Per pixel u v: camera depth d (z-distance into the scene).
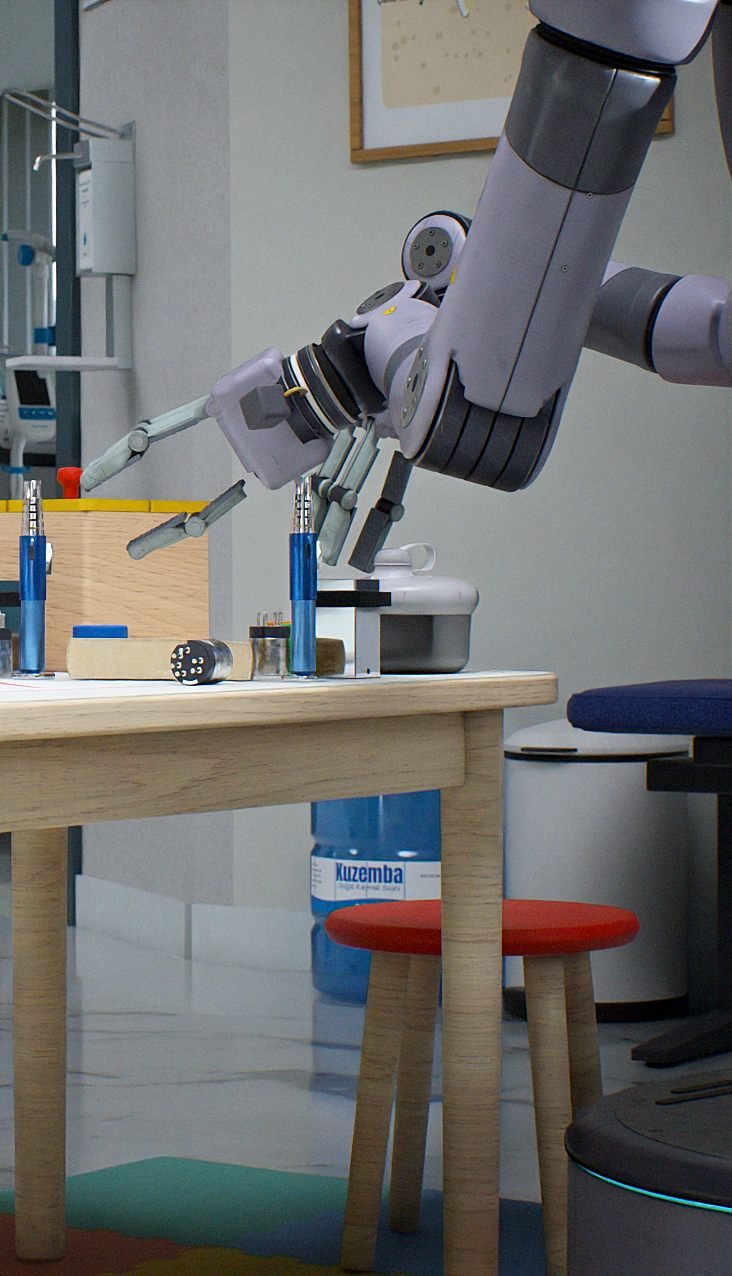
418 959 2.844
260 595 4.963
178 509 2.658
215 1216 2.952
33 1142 2.757
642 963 4.260
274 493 4.952
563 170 1.883
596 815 4.263
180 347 5.108
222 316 5.025
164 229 5.181
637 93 1.864
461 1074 2.487
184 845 5.066
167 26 5.176
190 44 5.079
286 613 4.931
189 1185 3.107
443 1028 2.505
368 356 2.228
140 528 2.619
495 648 4.695
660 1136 1.868
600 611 4.586
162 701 2.109
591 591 4.597
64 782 2.120
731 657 4.452
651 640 4.533
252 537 4.976
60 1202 2.763
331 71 4.908
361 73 4.861
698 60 4.511
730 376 2.317
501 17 4.710
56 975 2.766
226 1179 3.137
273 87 4.976
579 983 2.799
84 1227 2.906
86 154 5.301
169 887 5.127
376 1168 2.707
